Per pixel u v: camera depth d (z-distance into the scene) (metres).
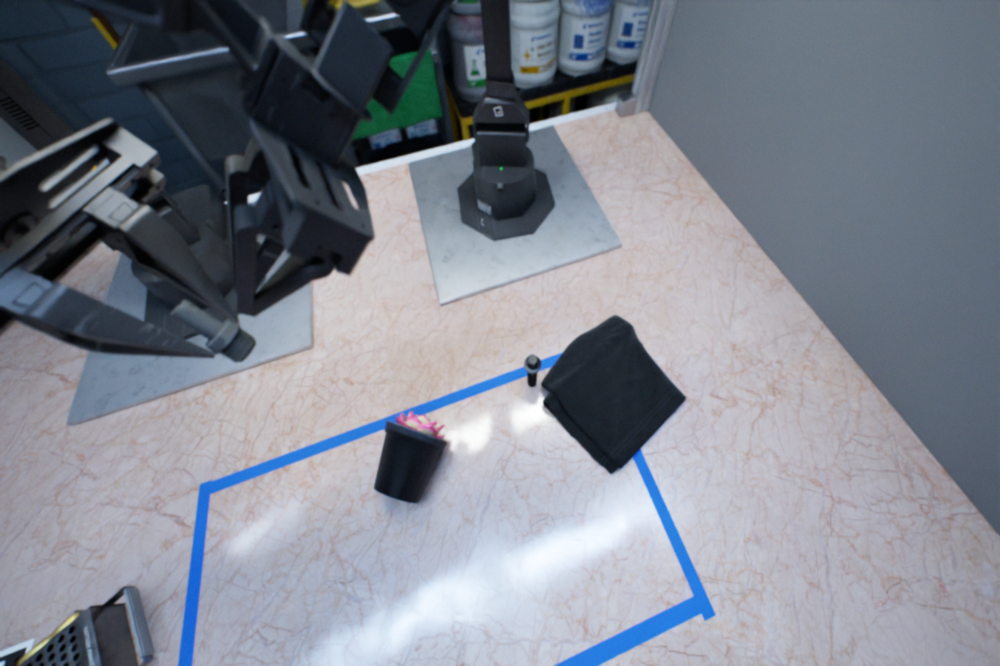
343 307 0.632
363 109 0.198
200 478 0.499
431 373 0.567
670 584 0.428
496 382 0.557
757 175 0.645
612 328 0.560
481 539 0.455
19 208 0.196
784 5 0.533
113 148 0.223
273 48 0.163
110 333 0.203
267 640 0.412
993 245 0.390
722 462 0.493
